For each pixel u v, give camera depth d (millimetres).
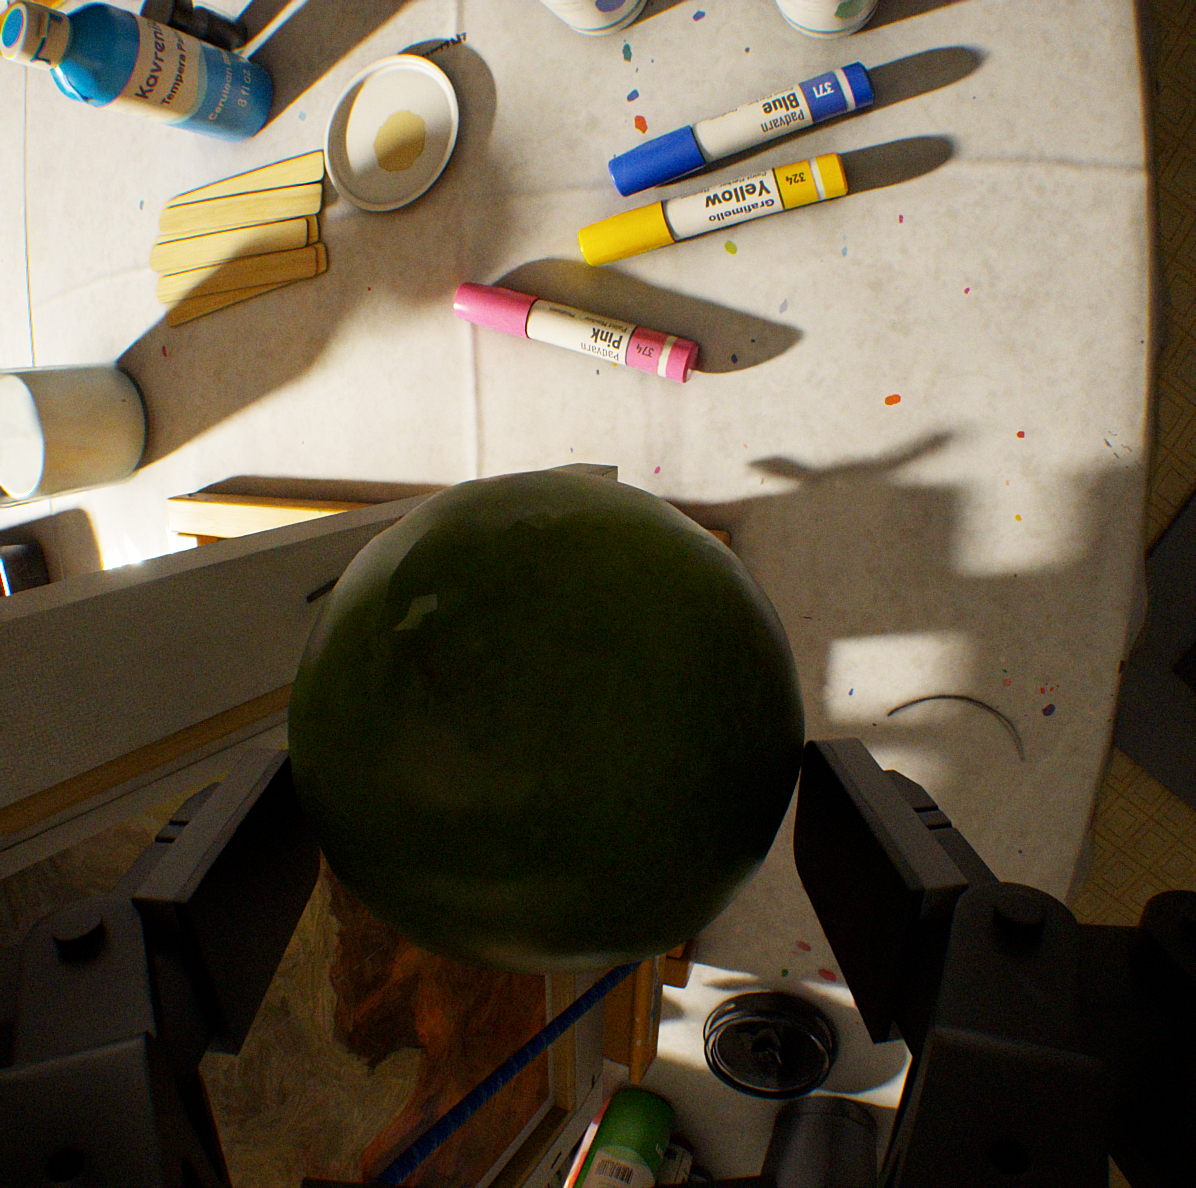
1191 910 54
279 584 149
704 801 76
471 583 78
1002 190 283
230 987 70
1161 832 977
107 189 446
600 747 72
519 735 71
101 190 448
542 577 78
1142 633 916
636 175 316
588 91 331
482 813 70
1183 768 933
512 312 351
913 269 306
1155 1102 53
